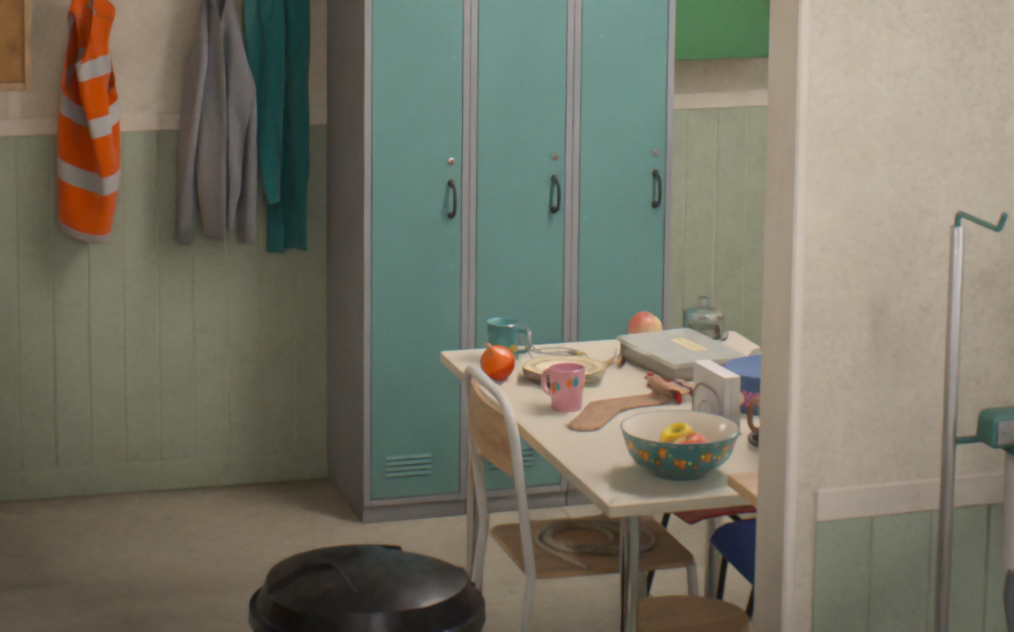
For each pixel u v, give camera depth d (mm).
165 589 6435
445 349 6974
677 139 7581
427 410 6980
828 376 3743
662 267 7133
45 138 7034
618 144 7051
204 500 7163
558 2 6952
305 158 7187
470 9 6886
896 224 3746
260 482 7328
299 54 7145
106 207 6940
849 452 3768
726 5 7416
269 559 6675
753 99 7634
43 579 6492
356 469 7027
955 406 3646
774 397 3775
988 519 3852
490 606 6341
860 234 3731
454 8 6868
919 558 3820
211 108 7032
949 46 3737
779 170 3739
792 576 3758
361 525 6962
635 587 4908
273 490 7264
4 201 7021
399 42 6835
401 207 6890
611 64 7017
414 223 6906
